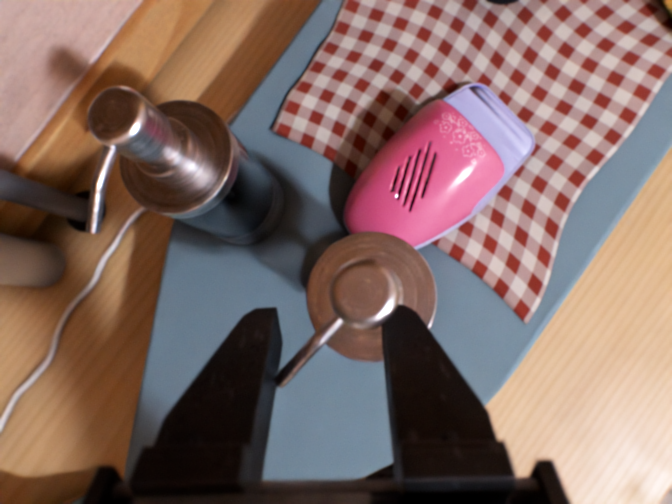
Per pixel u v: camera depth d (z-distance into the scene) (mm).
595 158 339
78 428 449
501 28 362
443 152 298
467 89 350
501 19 363
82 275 469
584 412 396
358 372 342
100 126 193
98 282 466
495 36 362
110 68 433
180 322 363
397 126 361
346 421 338
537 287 333
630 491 384
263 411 166
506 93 354
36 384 460
